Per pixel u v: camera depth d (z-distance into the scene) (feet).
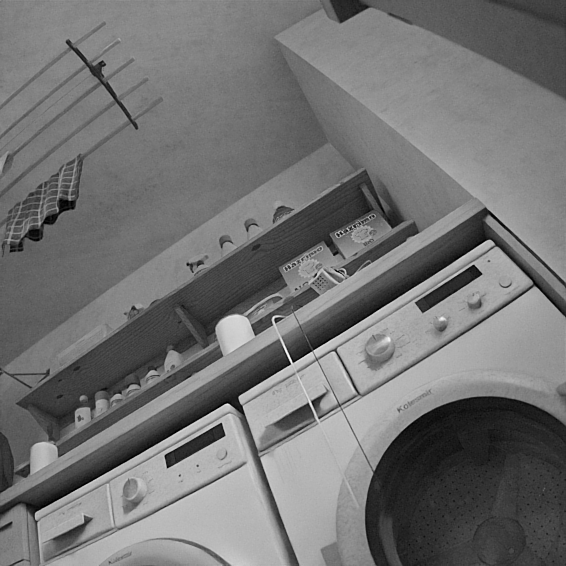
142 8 5.546
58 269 7.610
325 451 2.719
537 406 2.204
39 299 7.839
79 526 3.119
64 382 6.342
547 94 3.451
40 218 5.133
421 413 2.463
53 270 7.586
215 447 3.036
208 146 7.174
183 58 6.176
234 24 6.093
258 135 7.334
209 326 6.499
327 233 6.216
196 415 3.386
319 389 2.823
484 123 3.573
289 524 2.548
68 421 6.687
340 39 5.454
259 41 6.365
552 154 3.104
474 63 4.076
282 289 6.386
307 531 2.482
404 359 2.814
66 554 3.044
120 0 5.379
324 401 2.890
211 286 6.139
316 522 2.492
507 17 1.030
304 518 2.534
